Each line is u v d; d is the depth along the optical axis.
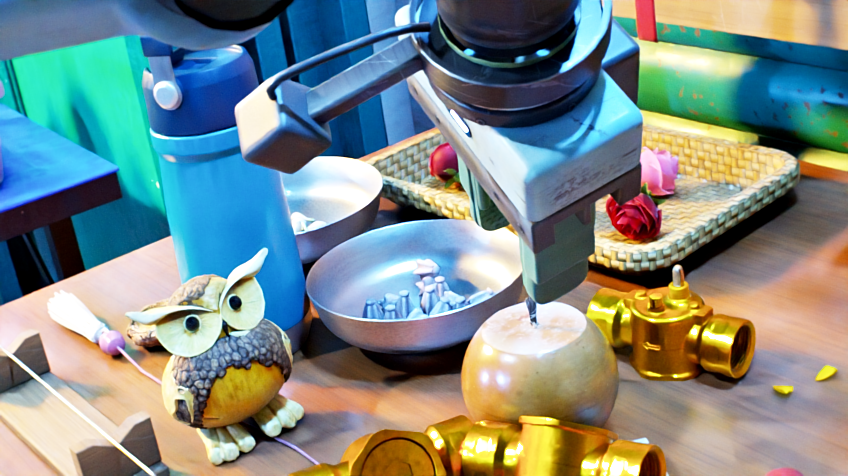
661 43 1.184
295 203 0.940
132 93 1.418
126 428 0.635
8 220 1.109
